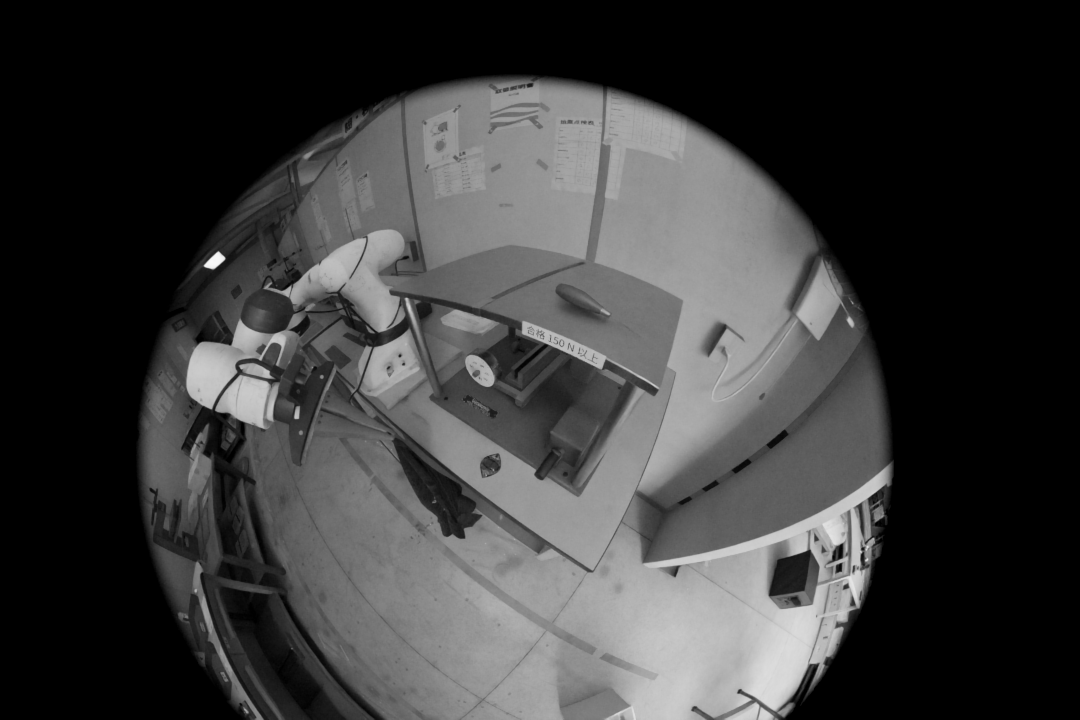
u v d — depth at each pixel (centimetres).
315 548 109.1
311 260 143.4
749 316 31.8
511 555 115.5
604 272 31.5
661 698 64.7
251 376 12.7
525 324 20.6
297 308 35.2
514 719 67.6
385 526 120.6
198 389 7.0
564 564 112.9
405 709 65.2
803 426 32.0
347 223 76.6
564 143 19.4
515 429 48.6
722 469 73.2
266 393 15.2
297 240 116.6
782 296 19.1
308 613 86.3
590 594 104.5
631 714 50.4
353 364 64.2
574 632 94.7
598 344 19.1
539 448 46.5
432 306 80.7
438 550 115.8
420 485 44.9
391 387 55.1
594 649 89.0
